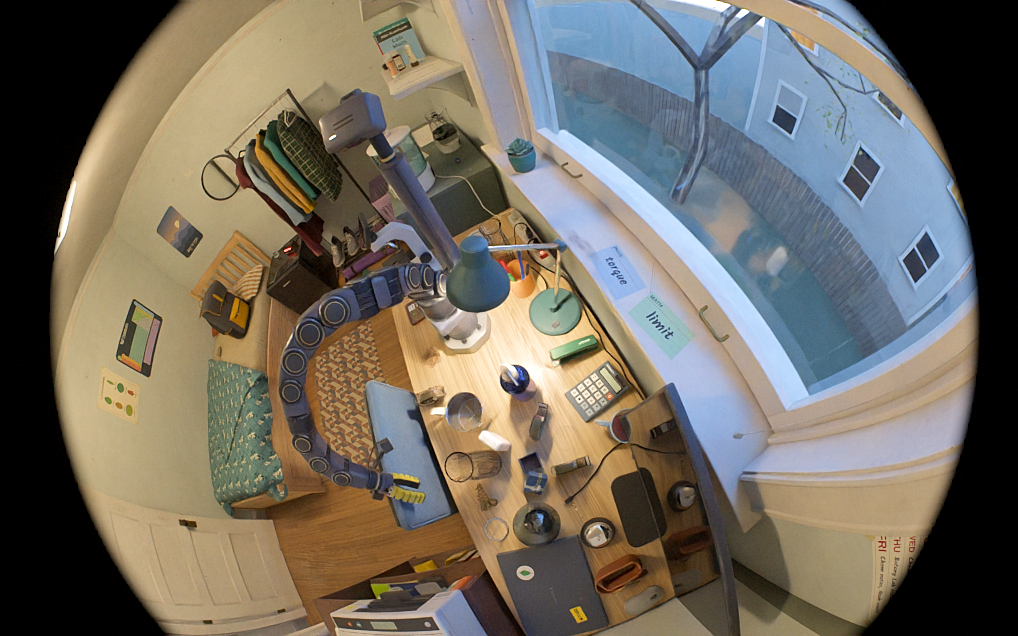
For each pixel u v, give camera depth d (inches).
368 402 27.78
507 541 24.51
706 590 9.69
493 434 27.04
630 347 28.12
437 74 24.68
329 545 52.13
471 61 21.51
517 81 24.75
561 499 25.43
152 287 41.16
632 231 23.79
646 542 21.05
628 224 23.79
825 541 5.28
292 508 58.32
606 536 21.53
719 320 17.51
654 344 19.72
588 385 29.06
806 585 5.62
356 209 84.81
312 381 74.79
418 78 25.98
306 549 52.01
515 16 16.78
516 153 28.39
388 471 24.18
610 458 26.10
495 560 23.74
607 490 24.79
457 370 33.79
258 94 36.44
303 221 60.88
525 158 28.45
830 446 7.30
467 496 27.41
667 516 15.93
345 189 76.75
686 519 12.77
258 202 61.17
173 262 49.30
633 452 21.70
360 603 19.25
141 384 29.75
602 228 24.98
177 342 50.78
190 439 43.72
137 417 24.36
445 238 24.99
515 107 28.04
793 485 8.25
